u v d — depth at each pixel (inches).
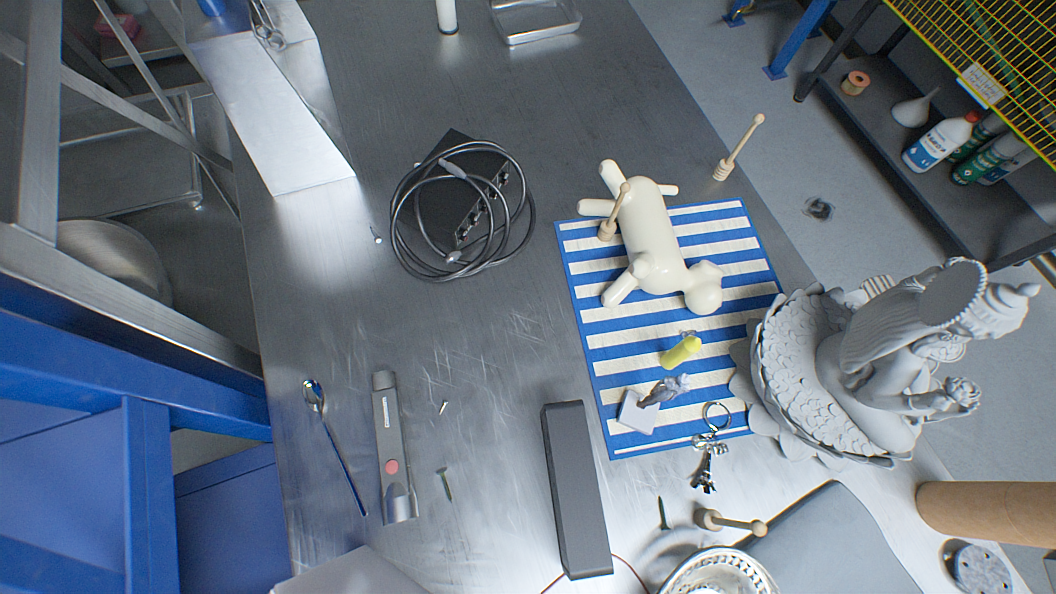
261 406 20.16
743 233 23.14
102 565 11.54
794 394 17.26
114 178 27.49
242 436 20.06
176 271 25.41
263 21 24.50
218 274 25.44
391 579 15.32
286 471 17.96
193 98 30.52
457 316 20.86
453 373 19.79
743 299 21.65
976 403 13.93
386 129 25.08
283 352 19.86
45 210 11.95
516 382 19.75
